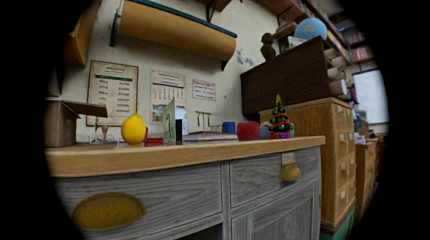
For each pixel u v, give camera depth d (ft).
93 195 0.599
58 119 0.796
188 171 0.861
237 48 3.958
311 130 2.400
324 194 2.175
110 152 0.619
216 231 1.020
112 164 0.617
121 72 2.385
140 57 2.592
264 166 1.221
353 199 2.655
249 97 3.641
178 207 0.809
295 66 2.666
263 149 1.155
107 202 0.593
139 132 1.459
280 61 2.930
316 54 2.337
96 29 2.194
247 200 1.090
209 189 0.925
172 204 0.793
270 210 1.227
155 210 0.741
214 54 2.980
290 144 1.371
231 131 3.039
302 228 1.563
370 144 3.061
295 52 2.655
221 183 0.981
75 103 0.883
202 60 3.315
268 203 1.219
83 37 1.686
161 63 2.800
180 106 2.931
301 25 2.981
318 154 1.824
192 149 0.832
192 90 3.117
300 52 2.574
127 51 2.473
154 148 0.730
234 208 1.019
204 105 3.246
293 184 1.445
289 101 2.779
